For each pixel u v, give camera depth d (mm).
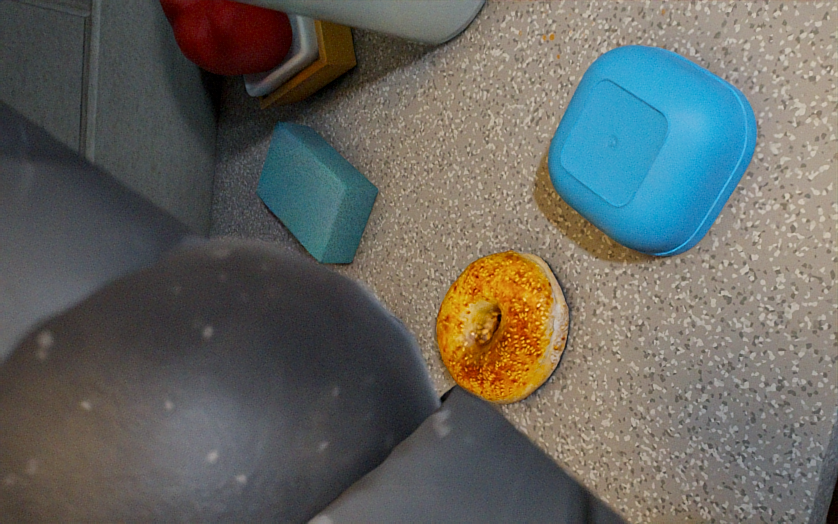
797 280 322
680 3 353
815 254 316
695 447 358
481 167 446
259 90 520
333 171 501
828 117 310
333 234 505
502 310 399
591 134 337
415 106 483
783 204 324
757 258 333
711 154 312
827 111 310
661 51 340
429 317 483
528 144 420
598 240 391
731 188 336
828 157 311
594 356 396
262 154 612
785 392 327
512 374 401
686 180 315
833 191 310
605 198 332
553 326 392
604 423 393
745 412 340
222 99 653
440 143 469
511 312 391
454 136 460
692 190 319
